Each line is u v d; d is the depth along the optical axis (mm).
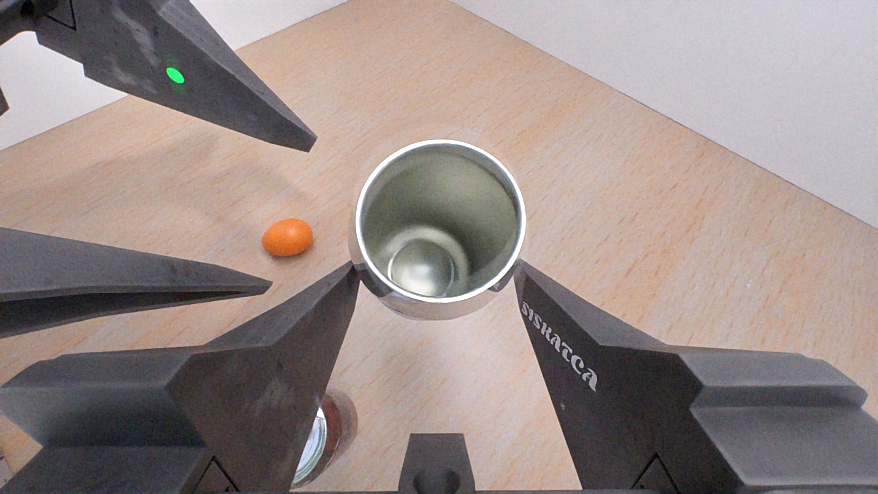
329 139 458
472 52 584
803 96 410
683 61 469
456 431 296
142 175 407
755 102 446
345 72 532
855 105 385
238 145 441
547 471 286
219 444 57
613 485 70
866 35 347
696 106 496
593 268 387
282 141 128
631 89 543
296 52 549
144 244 363
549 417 307
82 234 363
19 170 398
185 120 457
